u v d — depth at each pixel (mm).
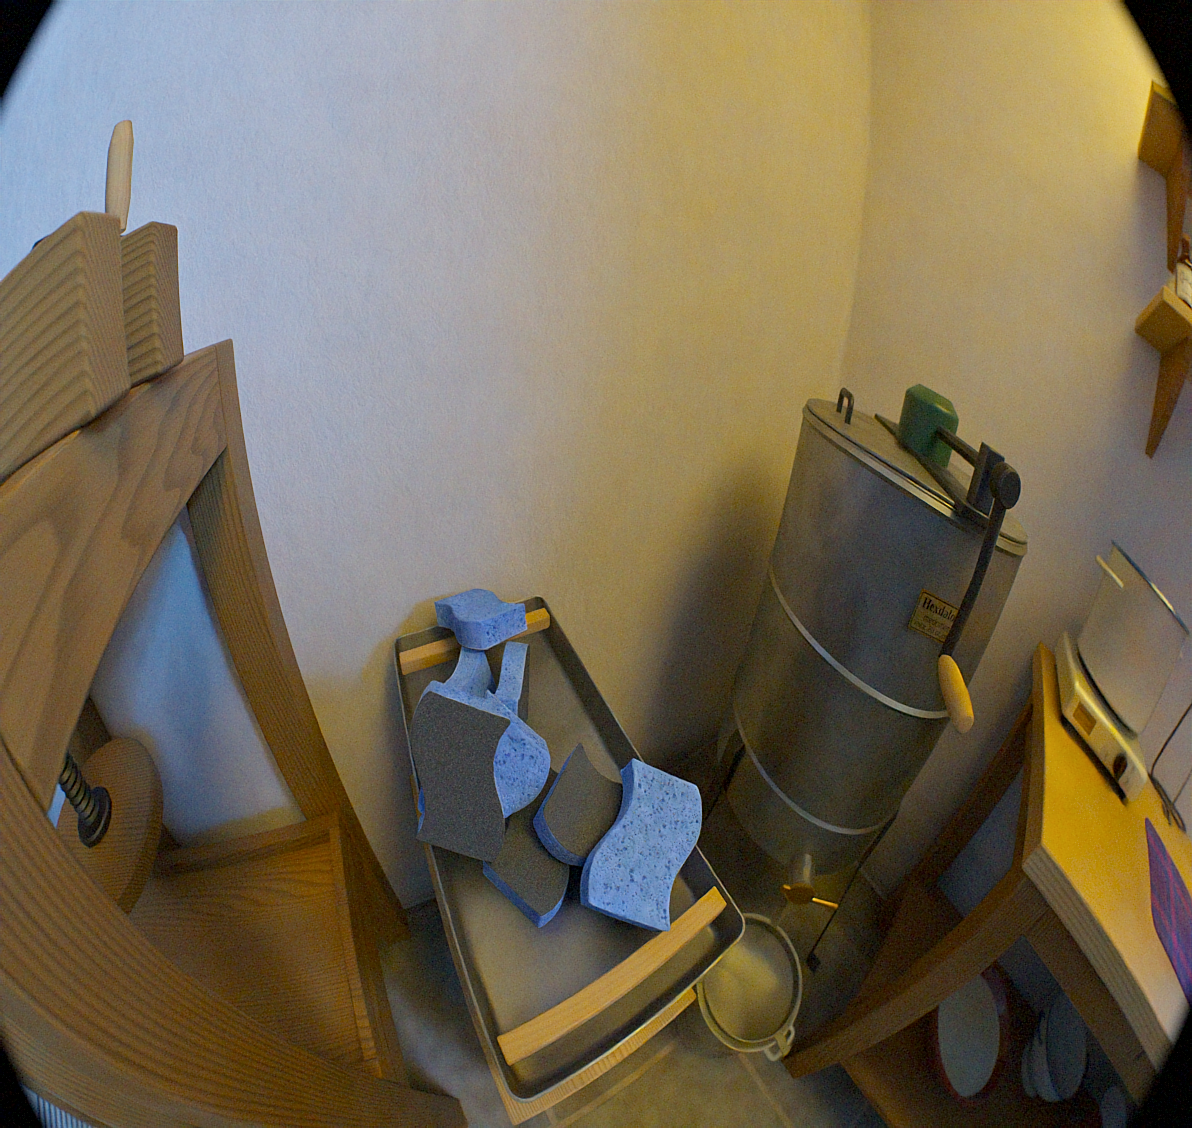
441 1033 619
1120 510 248
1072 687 272
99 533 86
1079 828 167
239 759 448
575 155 399
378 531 470
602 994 245
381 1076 269
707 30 372
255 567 335
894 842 833
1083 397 301
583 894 296
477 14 262
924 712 400
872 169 617
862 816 498
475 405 478
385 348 390
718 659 1087
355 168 287
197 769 403
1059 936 140
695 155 469
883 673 416
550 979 281
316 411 372
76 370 57
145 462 131
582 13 307
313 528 418
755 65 428
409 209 339
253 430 333
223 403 260
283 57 179
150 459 137
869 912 832
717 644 1048
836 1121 437
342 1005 331
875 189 630
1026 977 347
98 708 257
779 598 572
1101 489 291
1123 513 241
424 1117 306
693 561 841
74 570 66
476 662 439
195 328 248
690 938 281
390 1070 298
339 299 339
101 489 88
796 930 835
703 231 533
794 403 827
